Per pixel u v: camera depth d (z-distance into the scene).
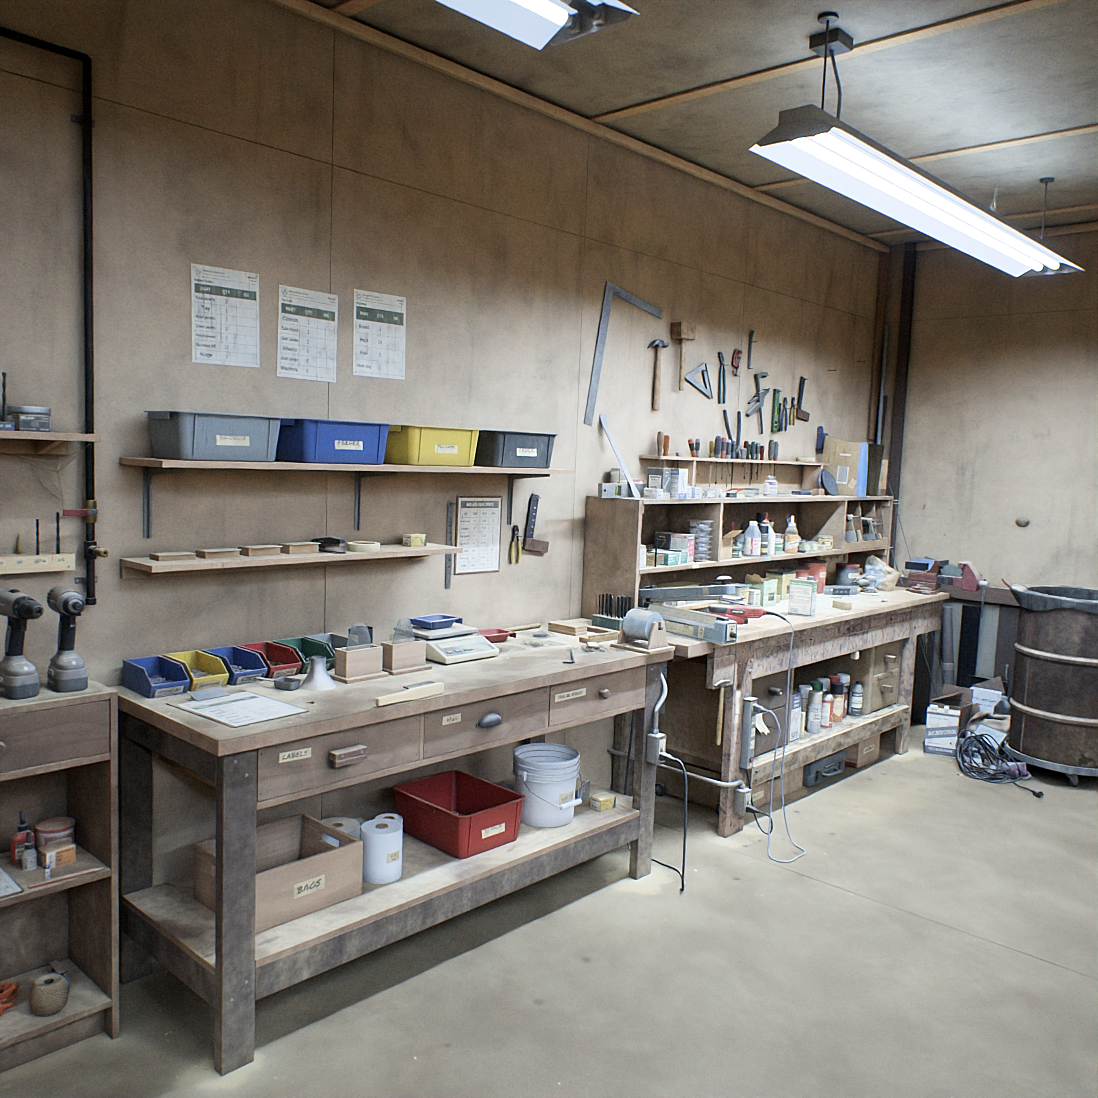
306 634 3.183
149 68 2.648
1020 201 4.868
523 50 3.274
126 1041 2.522
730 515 4.948
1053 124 3.777
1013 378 5.510
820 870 3.750
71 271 2.551
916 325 5.873
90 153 2.521
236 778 2.348
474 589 3.712
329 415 3.169
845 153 3.007
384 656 3.028
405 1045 2.551
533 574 3.943
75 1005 2.484
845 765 5.073
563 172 3.852
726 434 4.872
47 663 2.600
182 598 2.860
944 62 3.240
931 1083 2.477
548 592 4.019
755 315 4.963
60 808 2.653
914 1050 2.614
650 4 2.907
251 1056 2.453
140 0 2.614
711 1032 2.660
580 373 4.036
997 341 5.560
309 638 3.136
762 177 4.627
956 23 2.928
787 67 3.301
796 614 4.475
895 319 5.960
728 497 4.498
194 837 2.959
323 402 3.148
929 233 3.946
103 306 2.619
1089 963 3.115
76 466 2.607
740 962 3.038
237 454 2.695
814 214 5.275
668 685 4.371
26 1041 2.415
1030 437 5.463
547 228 3.817
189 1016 2.642
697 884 3.585
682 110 3.780
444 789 3.452
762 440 5.125
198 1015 2.648
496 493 3.750
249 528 2.997
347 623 3.298
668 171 4.336
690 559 4.349
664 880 3.608
